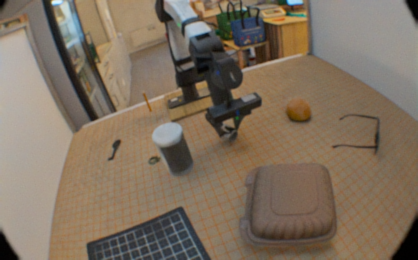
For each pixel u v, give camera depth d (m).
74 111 1.360
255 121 0.696
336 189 0.419
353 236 0.308
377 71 0.635
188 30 0.503
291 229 0.319
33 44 0.611
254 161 0.561
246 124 0.693
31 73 0.608
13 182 0.373
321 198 0.344
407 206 0.285
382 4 0.458
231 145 0.631
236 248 0.376
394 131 0.483
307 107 0.623
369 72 0.685
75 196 0.566
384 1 0.441
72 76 1.226
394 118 0.524
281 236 0.329
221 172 0.556
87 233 0.448
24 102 0.535
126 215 0.490
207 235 0.415
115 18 4.769
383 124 0.524
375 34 0.568
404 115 0.515
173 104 0.845
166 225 0.450
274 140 0.607
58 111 0.796
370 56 0.646
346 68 0.828
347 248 0.292
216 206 0.474
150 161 0.631
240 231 0.373
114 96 2.176
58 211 0.517
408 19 0.368
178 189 0.537
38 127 0.601
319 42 0.953
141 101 2.888
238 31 1.803
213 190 0.514
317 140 0.562
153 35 5.270
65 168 0.692
